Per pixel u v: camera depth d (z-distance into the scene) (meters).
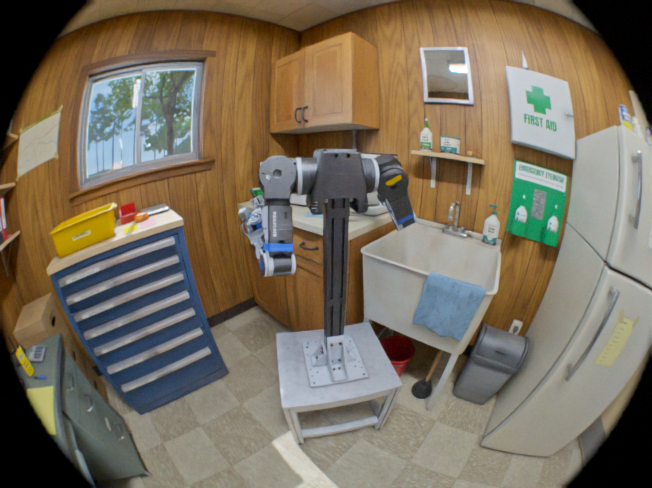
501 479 0.340
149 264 0.771
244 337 1.560
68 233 0.443
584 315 0.338
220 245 1.564
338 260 0.671
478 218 1.105
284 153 1.790
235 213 1.601
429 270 1.260
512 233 0.906
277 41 1.344
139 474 0.293
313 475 0.638
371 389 0.719
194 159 1.300
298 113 1.367
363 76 1.106
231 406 0.987
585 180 0.439
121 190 0.909
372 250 1.052
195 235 1.393
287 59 1.280
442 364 1.280
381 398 1.095
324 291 0.757
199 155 1.307
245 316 1.794
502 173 0.937
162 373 0.823
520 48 0.540
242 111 1.394
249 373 1.249
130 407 0.704
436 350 1.413
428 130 1.078
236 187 1.553
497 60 0.690
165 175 1.114
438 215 1.272
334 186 0.562
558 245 0.773
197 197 1.344
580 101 0.404
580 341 0.310
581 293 0.395
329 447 0.803
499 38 0.599
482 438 0.668
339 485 0.581
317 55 1.123
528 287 0.949
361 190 0.580
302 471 0.657
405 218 0.744
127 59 0.583
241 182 1.573
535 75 0.511
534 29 0.378
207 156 1.302
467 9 0.611
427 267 1.265
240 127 1.429
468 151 0.939
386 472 0.633
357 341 0.968
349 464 0.701
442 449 0.693
